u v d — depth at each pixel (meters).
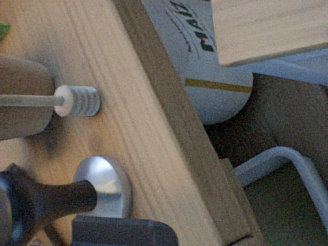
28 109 0.294
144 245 0.109
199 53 0.766
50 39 0.317
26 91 0.290
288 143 0.907
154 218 0.257
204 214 0.234
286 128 0.909
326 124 0.851
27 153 0.341
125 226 0.109
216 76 0.805
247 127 0.969
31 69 0.303
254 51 0.288
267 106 0.936
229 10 0.298
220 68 0.812
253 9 0.286
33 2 0.331
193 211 0.238
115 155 0.276
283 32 0.273
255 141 0.958
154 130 0.254
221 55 0.304
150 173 0.257
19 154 0.350
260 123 0.948
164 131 0.249
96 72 0.284
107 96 0.278
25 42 0.339
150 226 0.109
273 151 0.781
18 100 0.238
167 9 0.778
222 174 0.264
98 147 0.286
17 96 0.239
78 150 0.299
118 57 0.271
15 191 0.209
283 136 0.914
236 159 0.990
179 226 0.245
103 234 0.109
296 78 0.414
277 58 0.303
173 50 0.696
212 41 0.813
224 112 0.902
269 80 0.930
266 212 0.921
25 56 0.339
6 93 0.275
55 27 0.312
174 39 0.707
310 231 0.862
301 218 0.871
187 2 0.864
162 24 0.708
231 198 0.257
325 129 0.853
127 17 0.279
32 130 0.313
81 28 0.293
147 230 0.109
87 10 0.289
